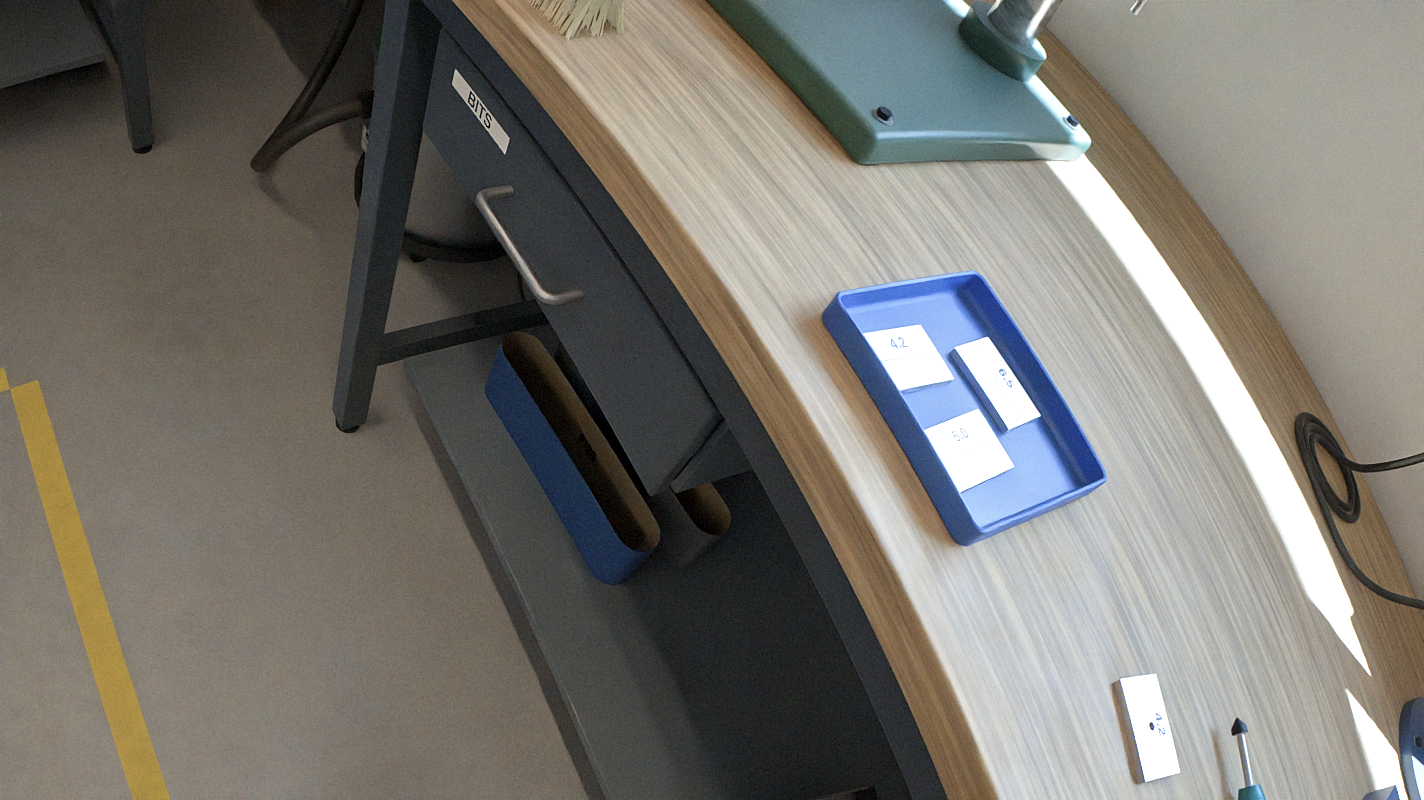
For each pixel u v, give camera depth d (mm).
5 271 1561
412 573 1380
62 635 1355
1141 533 414
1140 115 548
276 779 1291
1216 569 409
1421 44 234
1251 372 465
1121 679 380
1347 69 306
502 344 1149
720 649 1113
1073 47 584
